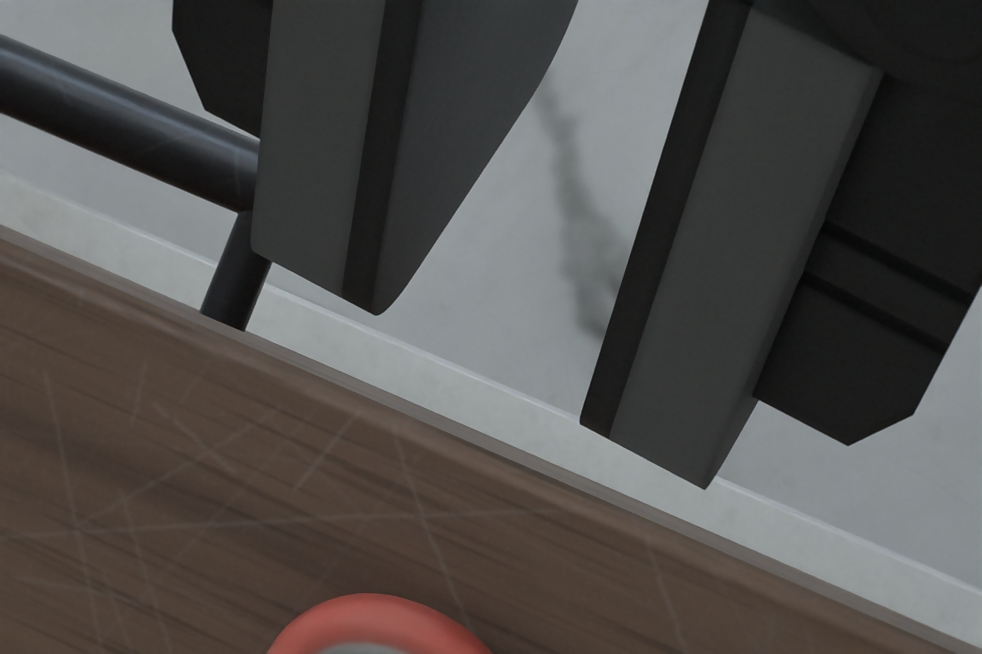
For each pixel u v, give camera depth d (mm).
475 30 129
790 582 342
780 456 1062
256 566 354
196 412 357
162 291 973
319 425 353
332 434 353
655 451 135
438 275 1094
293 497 354
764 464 1063
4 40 474
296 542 353
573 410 1080
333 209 133
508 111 146
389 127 125
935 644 338
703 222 119
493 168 1091
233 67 135
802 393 133
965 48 100
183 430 357
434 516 349
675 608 342
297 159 131
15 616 361
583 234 1082
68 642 360
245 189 461
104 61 1128
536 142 1088
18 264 364
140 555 358
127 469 359
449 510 349
